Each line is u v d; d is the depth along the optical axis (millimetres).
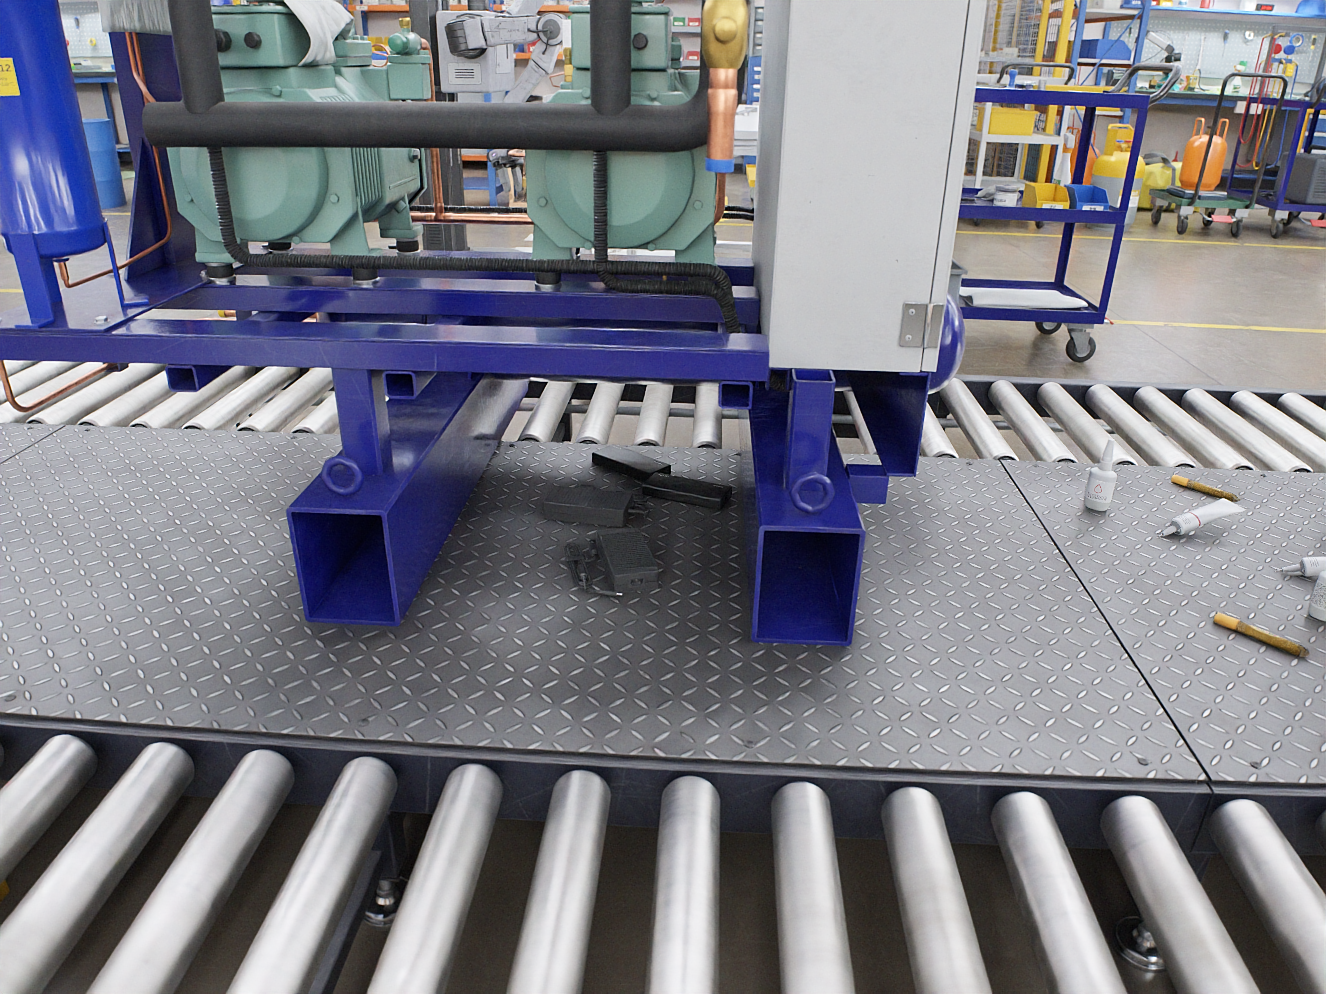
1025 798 913
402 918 779
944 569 1329
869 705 1047
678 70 1391
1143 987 1014
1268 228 6075
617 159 1176
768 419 1398
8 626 1153
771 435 1340
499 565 1319
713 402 1948
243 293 1355
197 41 1058
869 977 1027
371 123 1083
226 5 1171
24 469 1589
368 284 1358
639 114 1070
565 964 743
